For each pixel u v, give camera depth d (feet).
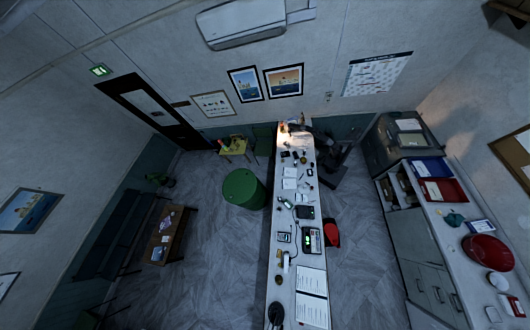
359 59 4.666
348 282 5.743
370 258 5.982
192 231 8.570
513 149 3.163
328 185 7.735
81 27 4.450
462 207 4.001
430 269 4.072
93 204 7.067
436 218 4.033
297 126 5.873
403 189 5.665
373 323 4.950
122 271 8.102
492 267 3.050
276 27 3.719
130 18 4.174
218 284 6.788
